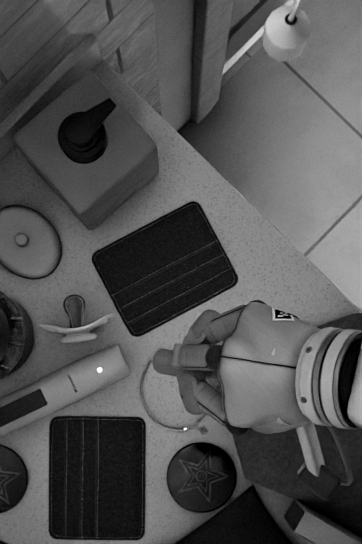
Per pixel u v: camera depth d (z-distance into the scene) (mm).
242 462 1068
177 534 1082
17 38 886
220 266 1093
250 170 1956
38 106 1050
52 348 1091
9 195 1098
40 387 1063
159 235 1094
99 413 1088
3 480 1078
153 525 1082
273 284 1094
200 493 1077
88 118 919
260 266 1095
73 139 917
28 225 1079
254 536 1063
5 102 993
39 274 1081
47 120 973
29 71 978
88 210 977
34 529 1082
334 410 783
